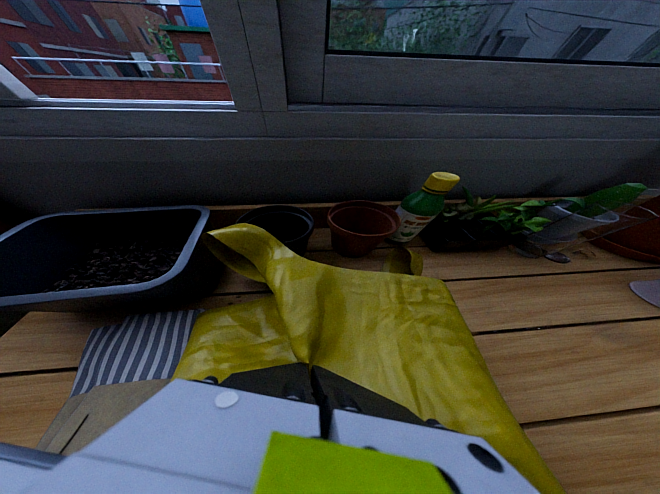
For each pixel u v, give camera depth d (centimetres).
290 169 24.5
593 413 15.3
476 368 10.9
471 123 21.8
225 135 20.9
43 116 18.0
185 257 16.0
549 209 28.8
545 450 13.7
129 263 25.3
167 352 16.5
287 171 24.8
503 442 7.7
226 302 22.2
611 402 15.8
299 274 14.1
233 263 20.6
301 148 21.9
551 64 19.4
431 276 25.8
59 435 12.7
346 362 11.0
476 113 21.7
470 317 21.4
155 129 19.8
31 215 28.8
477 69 19.3
